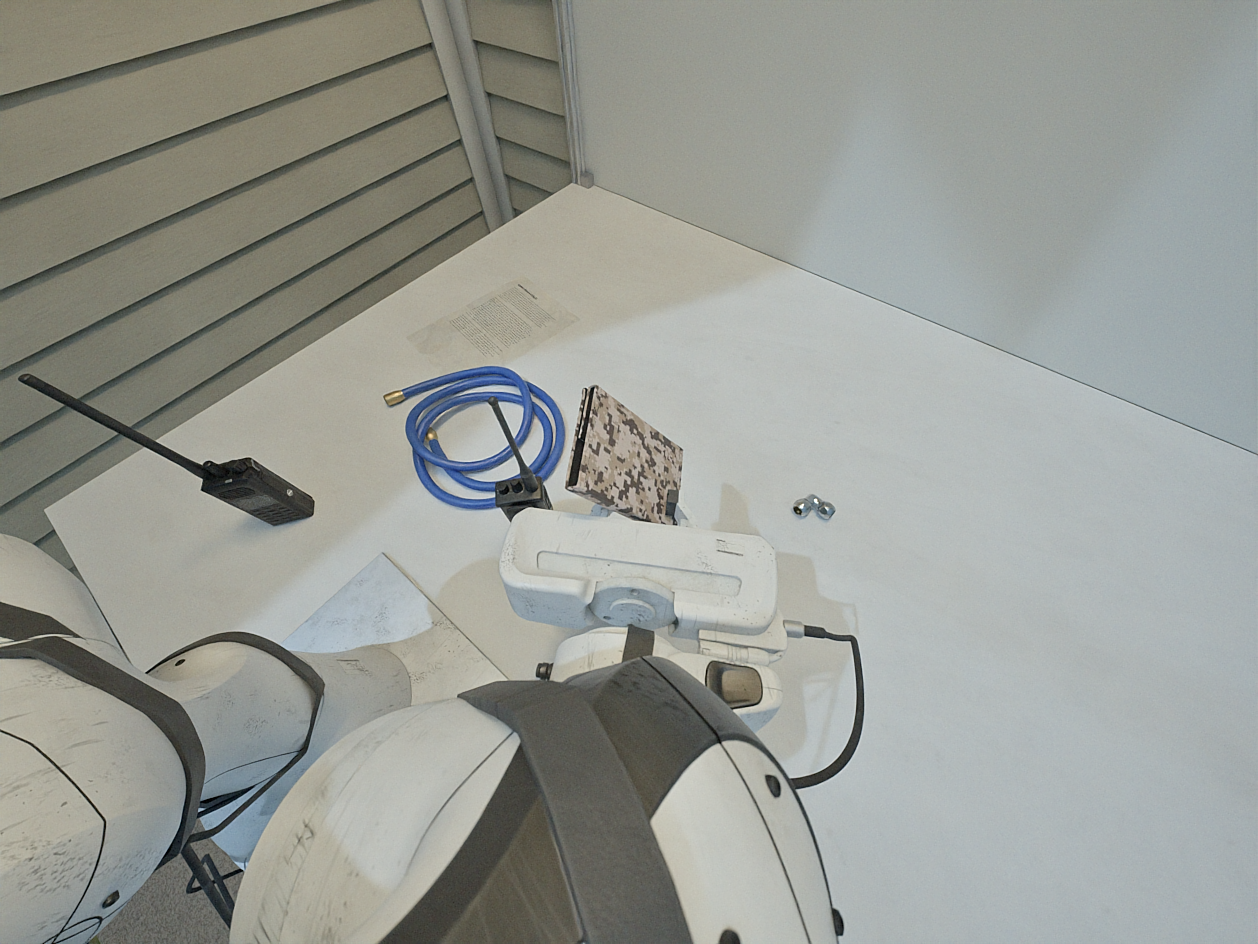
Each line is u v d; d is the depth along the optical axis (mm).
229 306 1022
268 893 109
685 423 713
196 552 604
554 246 983
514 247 983
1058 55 526
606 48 863
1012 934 397
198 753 233
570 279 918
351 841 98
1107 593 559
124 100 752
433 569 587
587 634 227
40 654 199
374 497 647
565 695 87
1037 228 647
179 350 994
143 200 828
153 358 965
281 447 697
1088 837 432
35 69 666
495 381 751
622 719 85
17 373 813
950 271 757
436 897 59
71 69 691
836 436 695
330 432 712
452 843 70
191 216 897
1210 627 535
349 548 604
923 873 420
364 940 56
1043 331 732
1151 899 408
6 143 680
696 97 821
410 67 1078
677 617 261
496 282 916
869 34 616
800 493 641
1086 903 407
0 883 150
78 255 802
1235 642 526
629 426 332
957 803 448
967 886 415
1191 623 538
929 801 449
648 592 258
